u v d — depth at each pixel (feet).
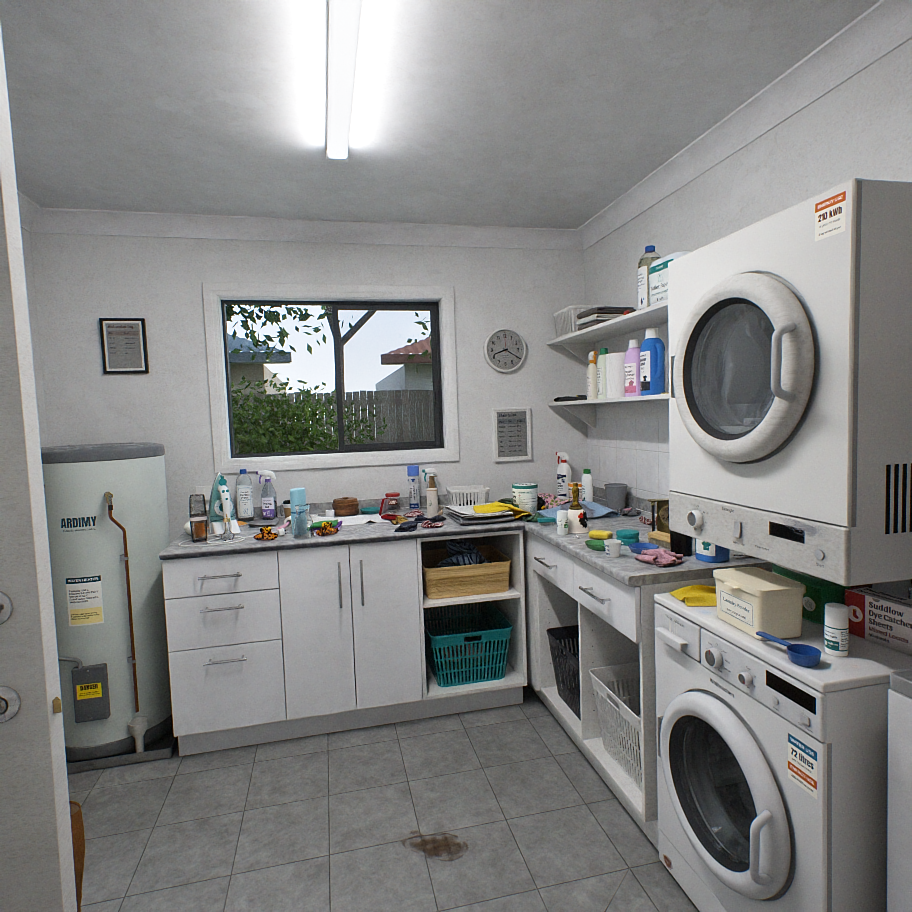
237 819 6.757
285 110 6.257
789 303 3.999
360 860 6.064
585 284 11.090
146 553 8.236
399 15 4.846
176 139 6.819
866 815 3.926
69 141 6.797
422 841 6.295
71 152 7.068
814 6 4.944
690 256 5.174
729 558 6.299
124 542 7.861
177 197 8.555
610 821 6.503
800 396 3.958
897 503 3.826
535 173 8.126
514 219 10.023
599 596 6.557
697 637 5.036
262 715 8.075
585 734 7.377
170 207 8.939
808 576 4.850
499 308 10.767
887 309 3.716
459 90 5.985
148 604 8.263
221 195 8.529
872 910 3.985
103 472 7.787
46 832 2.805
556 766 7.529
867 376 3.714
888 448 3.785
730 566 6.010
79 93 5.833
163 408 9.596
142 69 5.470
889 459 3.792
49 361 9.190
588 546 6.932
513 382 10.915
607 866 5.873
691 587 5.645
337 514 9.843
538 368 11.009
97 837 6.564
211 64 5.423
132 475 8.048
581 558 6.797
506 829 6.432
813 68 5.725
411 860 6.038
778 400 4.059
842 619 4.148
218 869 6.021
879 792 3.939
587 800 6.861
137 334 9.392
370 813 6.768
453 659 9.293
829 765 3.833
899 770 3.643
